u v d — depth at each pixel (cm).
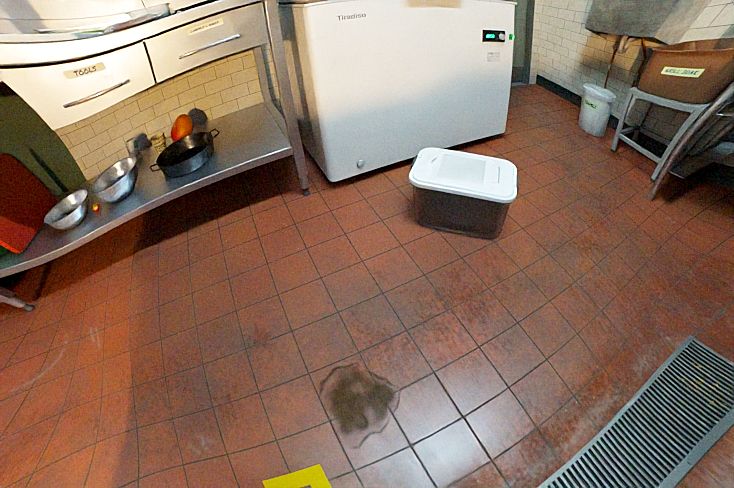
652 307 85.7
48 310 104.4
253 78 156.5
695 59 104.9
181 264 119.1
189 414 77.0
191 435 72.3
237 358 90.5
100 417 73.1
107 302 106.7
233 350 92.5
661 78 115.7
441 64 122.2
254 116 150.5
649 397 66.1
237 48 88.3
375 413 77.5
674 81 112.2
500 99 147.0
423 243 117.5
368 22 99.2
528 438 66.7
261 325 98.4
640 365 72.8
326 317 99.2
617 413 64.9
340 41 100.6
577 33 173.3
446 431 72.3
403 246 117.3
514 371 81.2
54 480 62.6
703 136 132.7
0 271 89.9
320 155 138.4
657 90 118.9
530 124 180.9
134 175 111.7
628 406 65.4
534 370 80.3
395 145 140.2
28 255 94.7
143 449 67.4
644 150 135.6
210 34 80.5
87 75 68.5
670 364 71.8
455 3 103.9
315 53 100.5
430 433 72.4
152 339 95.0
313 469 67.3
